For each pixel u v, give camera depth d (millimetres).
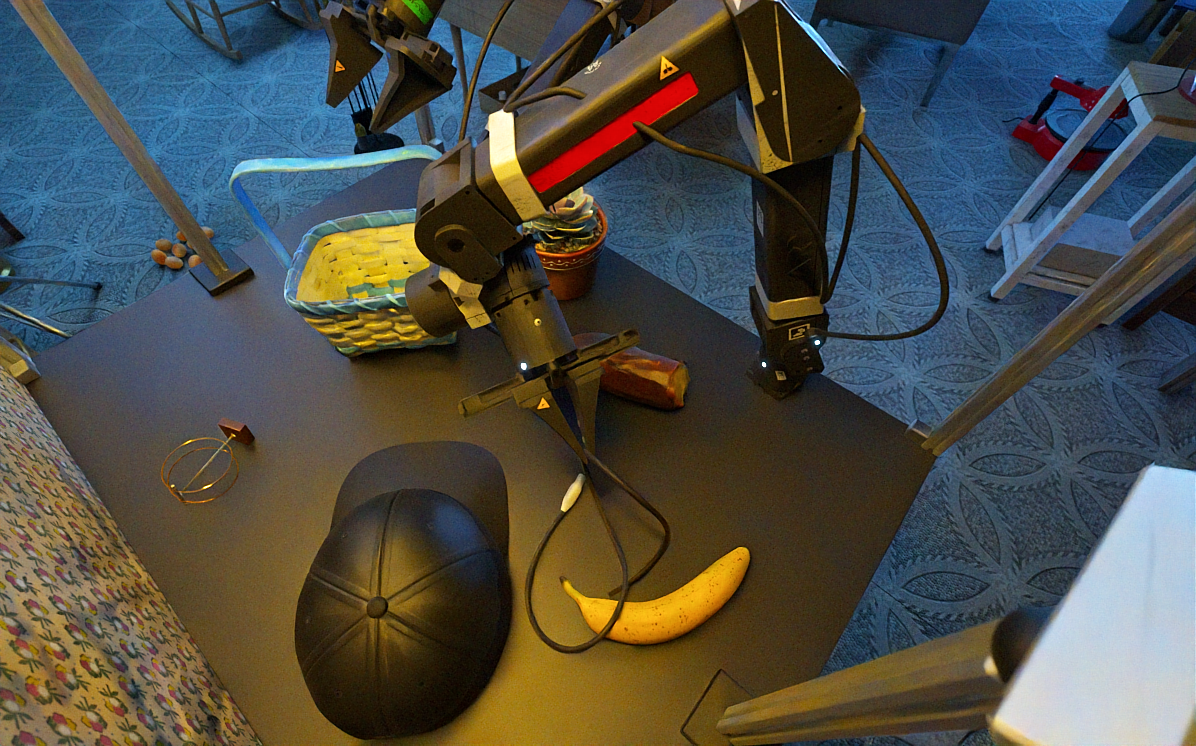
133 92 2703
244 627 493
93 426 611
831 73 317
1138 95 1441
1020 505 1495
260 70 2845
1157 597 116
